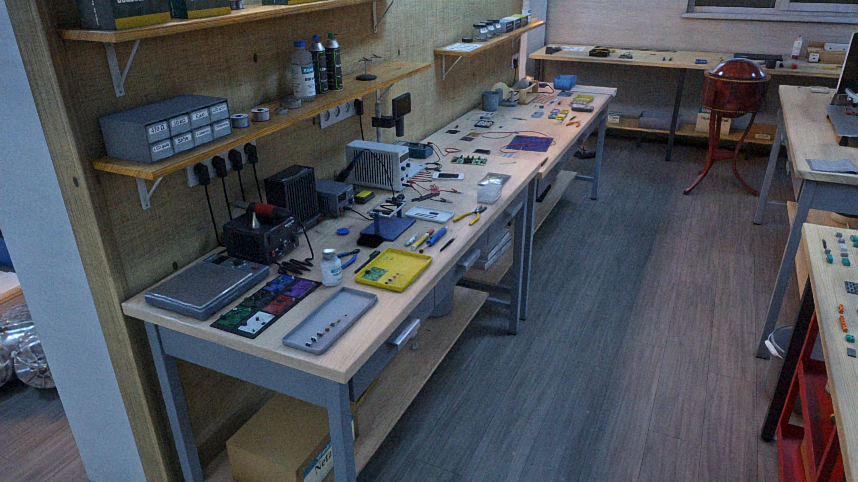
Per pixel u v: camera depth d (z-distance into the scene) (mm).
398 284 1665
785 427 2164
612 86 5786
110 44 1442
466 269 1958
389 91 2718
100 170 1485
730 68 4171
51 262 1680
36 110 1436
